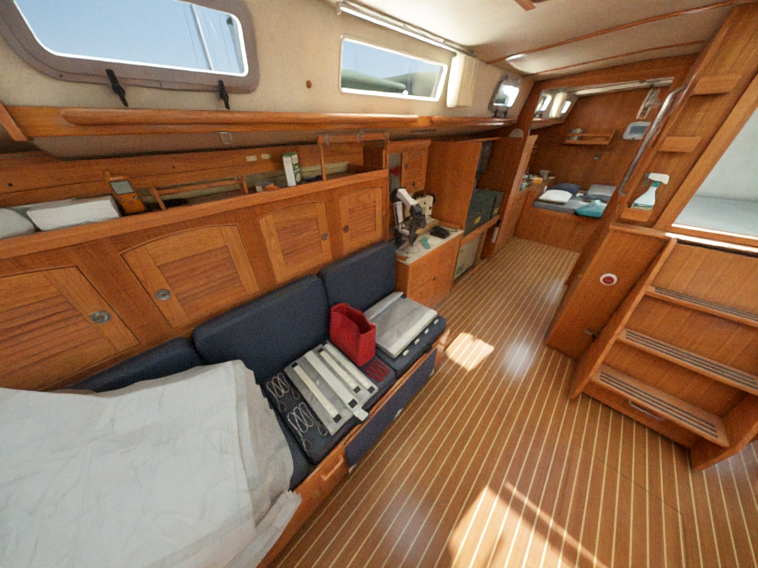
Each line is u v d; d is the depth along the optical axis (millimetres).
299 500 861
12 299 634
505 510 1157
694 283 1244
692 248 1232
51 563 467
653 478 1250
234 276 1041
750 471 1267
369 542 1076
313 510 1155
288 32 745
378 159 1704
